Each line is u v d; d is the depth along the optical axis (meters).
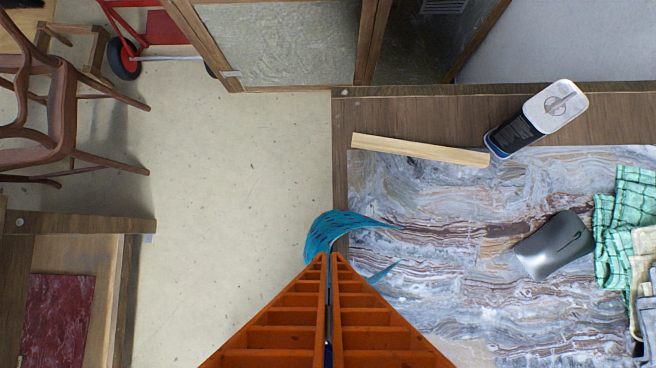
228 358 0.086
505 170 0.474
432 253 0.456
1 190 1.516
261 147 1.527
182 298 1.416
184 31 1.088
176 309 1.409
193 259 1.444
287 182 1.495
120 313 1.279
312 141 1.527
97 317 1.257
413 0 0.961
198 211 1.481
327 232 0.256
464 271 0.451
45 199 1.505
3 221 0.763
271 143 1.529
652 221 0.434
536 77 0.901
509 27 1.035
